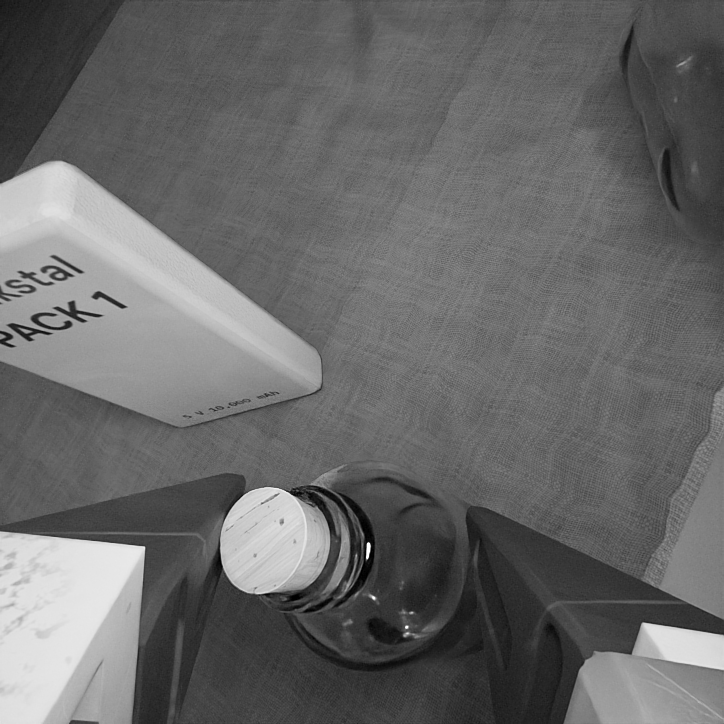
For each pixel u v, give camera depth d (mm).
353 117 261
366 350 216
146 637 57
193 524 82
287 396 213
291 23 302
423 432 195
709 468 160
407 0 272
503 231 210
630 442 169
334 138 261
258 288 249
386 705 171
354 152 253
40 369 177
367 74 266
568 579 83
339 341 222
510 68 234
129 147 323
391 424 201
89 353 171
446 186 226
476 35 246
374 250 229
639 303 181
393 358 210
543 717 73
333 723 176
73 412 268
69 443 262
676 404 167
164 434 242
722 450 160
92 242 129
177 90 323
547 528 170
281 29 304
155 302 150
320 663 183
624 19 220
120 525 78
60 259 131
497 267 206
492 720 159
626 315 182
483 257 209
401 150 242
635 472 166
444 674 168
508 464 180
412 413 199
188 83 321
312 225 248
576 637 66
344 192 247
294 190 260
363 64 270
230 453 225
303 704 181
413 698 169
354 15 284
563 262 196
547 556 92
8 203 126
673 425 166
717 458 160
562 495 171
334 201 248
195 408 215
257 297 247
